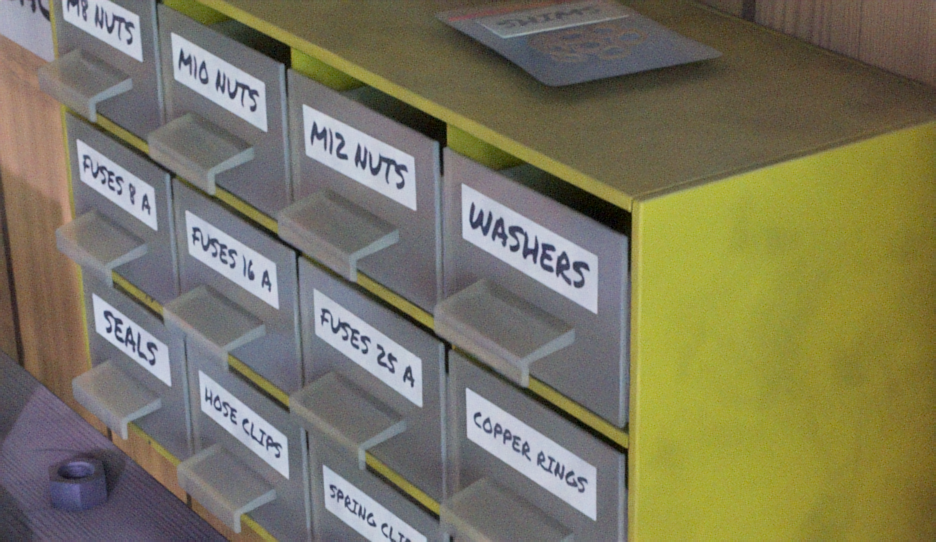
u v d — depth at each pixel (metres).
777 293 0.862
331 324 1.031
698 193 0.821
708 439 0.872
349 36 0.985
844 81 0.914
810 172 0.847
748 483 0.893
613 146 0.858
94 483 1.282
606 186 0.824
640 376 0.841
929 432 0.939
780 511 0.909
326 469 1.076
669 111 0.890
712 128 0.872
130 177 1.173
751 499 0.897
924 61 0.908
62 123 1.233
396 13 1.012
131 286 1.215
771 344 0.870
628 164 0.842
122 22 1.130
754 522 0.903
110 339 1.257
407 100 0.924
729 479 0.887
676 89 0.912
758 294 0.857
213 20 1.114
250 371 1.120
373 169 0.960
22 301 1.846
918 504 0.952
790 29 0.970
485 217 0.896
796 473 0.905
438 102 0.908
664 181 0.826
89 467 1.298
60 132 1.681
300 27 0.999
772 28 0.980
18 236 1.813
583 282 0.851
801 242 0.858
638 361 0.838
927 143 0.874
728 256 0.841
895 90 0.903
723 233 0.835
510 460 0.931
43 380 1.856
